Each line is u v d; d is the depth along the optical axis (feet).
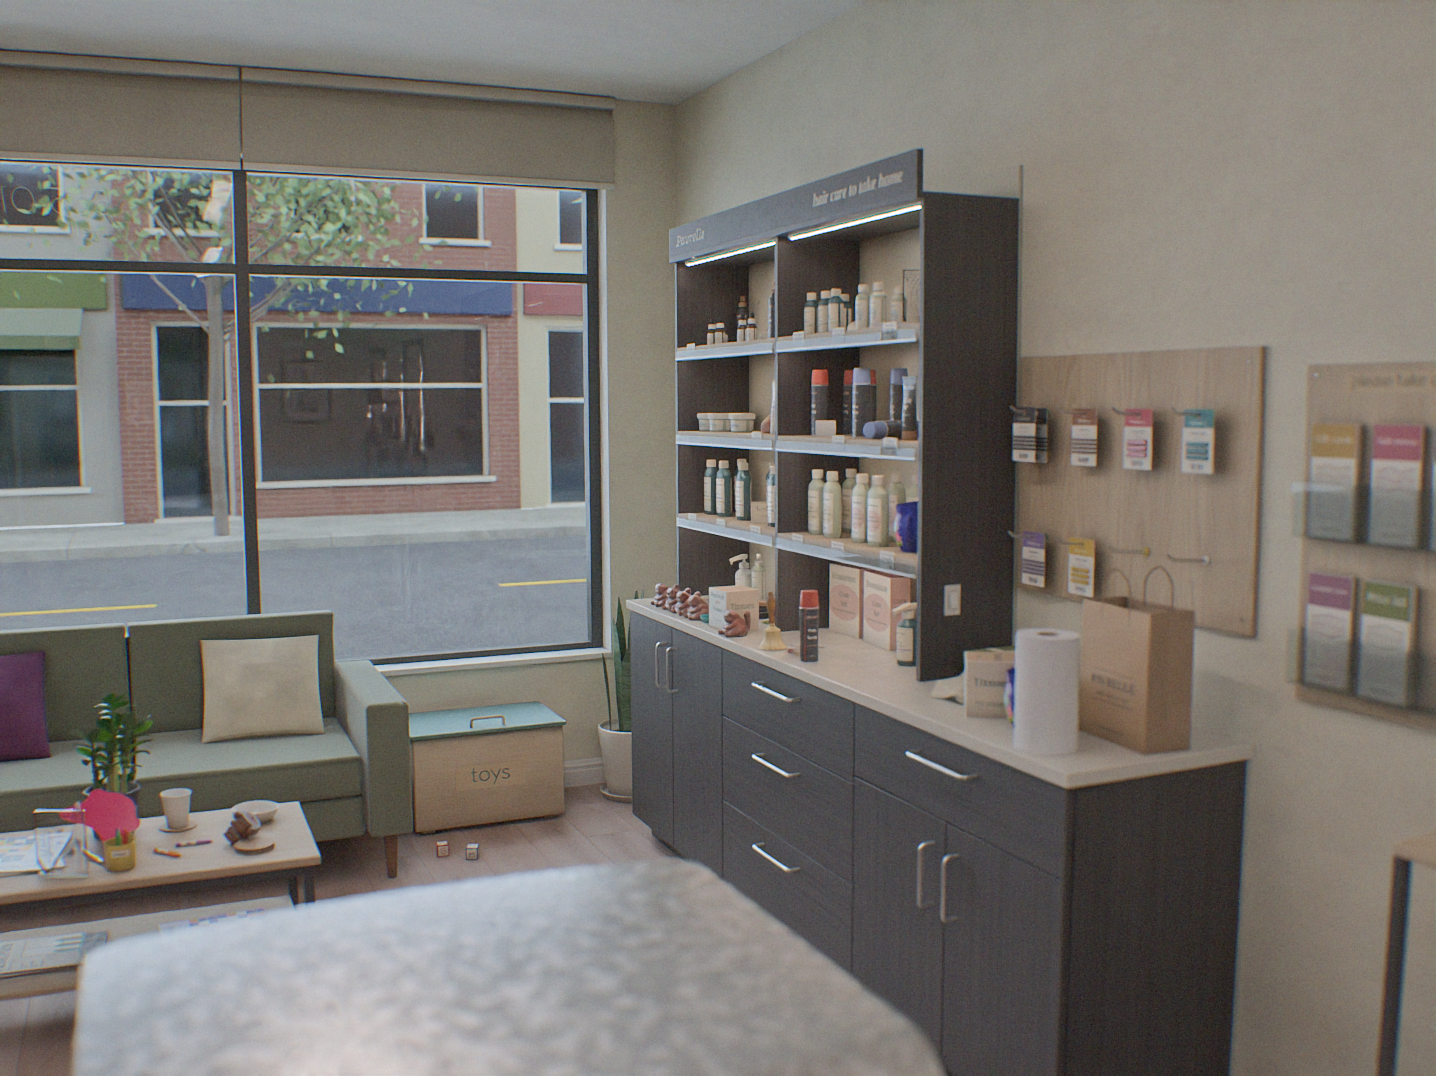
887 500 11.622
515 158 16.421
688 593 14.450
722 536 15.546
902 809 9.858
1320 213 7.948
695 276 15.110
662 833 14.566
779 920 11.907
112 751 11.162
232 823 10.942
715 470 15.065
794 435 12.907
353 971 4.372
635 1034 3.935
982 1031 8.997
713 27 13.692
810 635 11.403
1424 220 7.282
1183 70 8.935
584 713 17.551
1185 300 9.046
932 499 10.559
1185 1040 8.676
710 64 15.218
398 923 4.789
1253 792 8.667
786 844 11.706
